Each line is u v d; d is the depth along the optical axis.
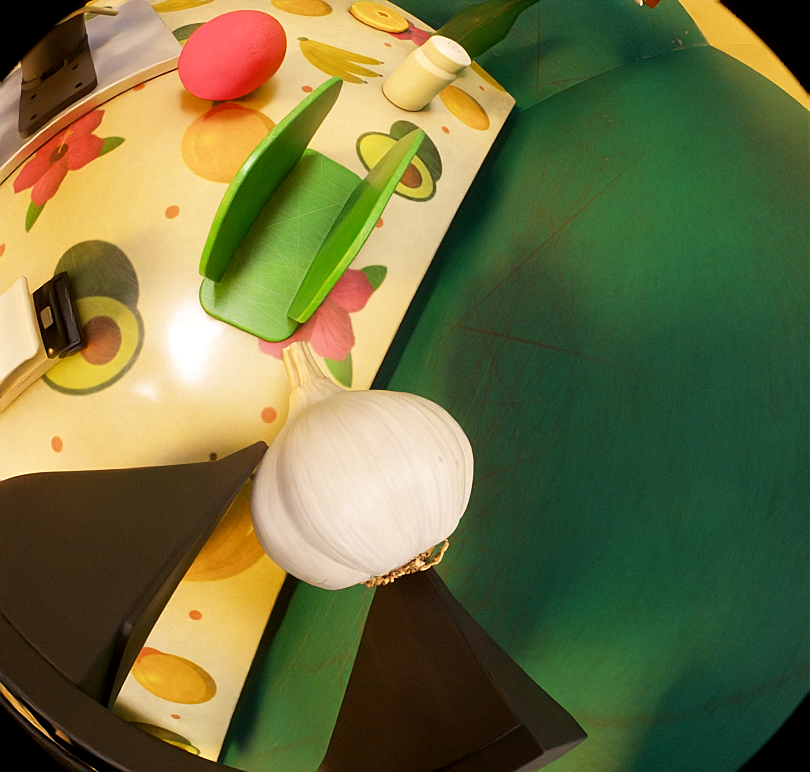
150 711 0.104
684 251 0.090
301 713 0.126
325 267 0.124
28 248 0.076
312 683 0.137
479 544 0.117
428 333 0.232
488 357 0.168
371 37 0.181
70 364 0.108
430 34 0.220
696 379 0.075
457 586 0.113
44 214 0.078
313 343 0.189
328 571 0.061
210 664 0.147
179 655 0.135
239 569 0.166
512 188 0.241
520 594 0.092
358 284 0.202
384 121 0.202
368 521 0.055
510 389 0.145
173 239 0.137
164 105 0.108
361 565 0.059
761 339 0.055
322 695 0.125
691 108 0.087
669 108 0.107
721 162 0.071
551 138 0.230
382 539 0.057
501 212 0.235
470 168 0.254
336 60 0.169
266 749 0.119
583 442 0.103
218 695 0.145
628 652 0.053
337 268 0.106
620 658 0.053
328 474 0.056
